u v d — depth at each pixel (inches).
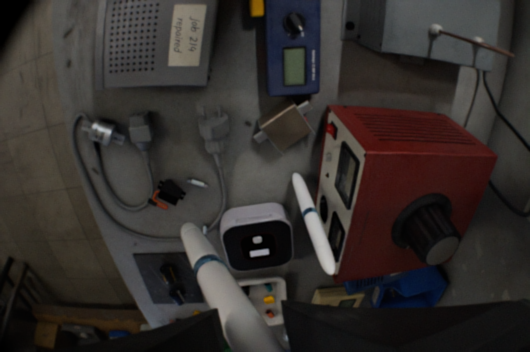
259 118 15.06
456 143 13.08
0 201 41.31
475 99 16.93
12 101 31.99
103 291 63.00
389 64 14.73
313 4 11.30
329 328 2.15
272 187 17.93
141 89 12.86
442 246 12.26
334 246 16.17
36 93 33.48
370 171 11.62
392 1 9.90
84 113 12.49
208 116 14.07
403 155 11.54
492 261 19.74
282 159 16.97
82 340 57.74
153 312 22.91
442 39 11.21
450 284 25.27
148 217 17.30
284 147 15.22
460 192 13.56
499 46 14.73
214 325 3.41
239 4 11.59
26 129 36.13
